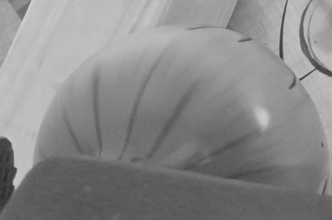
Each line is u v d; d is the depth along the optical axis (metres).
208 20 0.380
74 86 0.129
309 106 0.139
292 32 0.407
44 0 0.340
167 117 0.119
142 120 0.119
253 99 0.125
